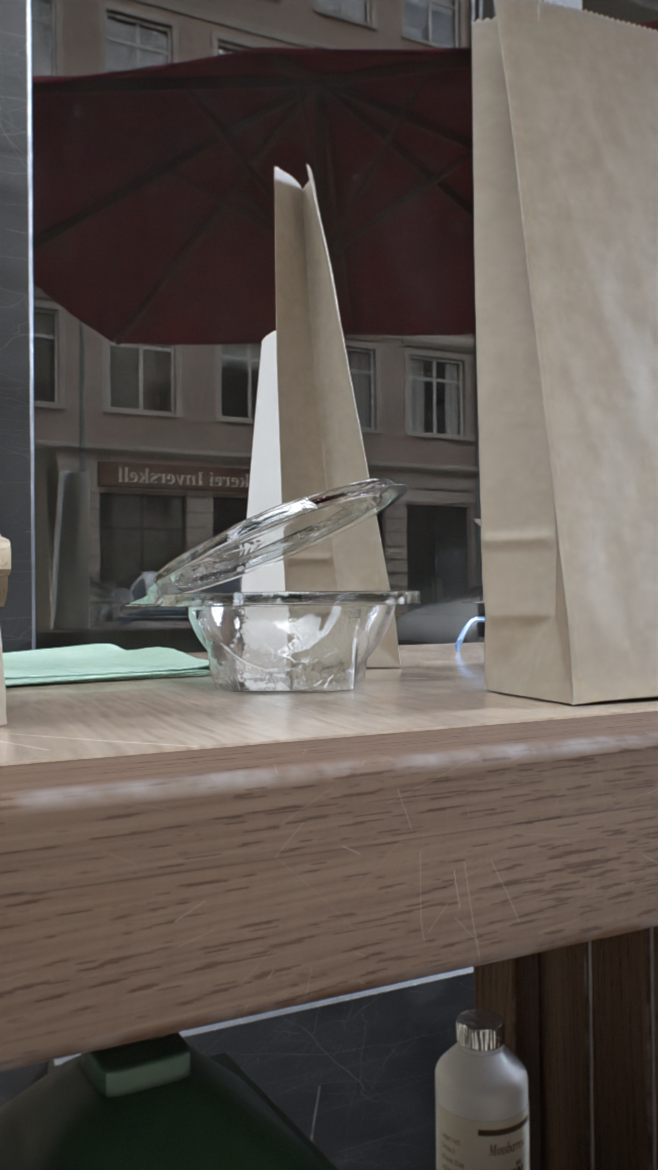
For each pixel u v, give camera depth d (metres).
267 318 2.821
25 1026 0.202
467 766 0.254
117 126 2.626
